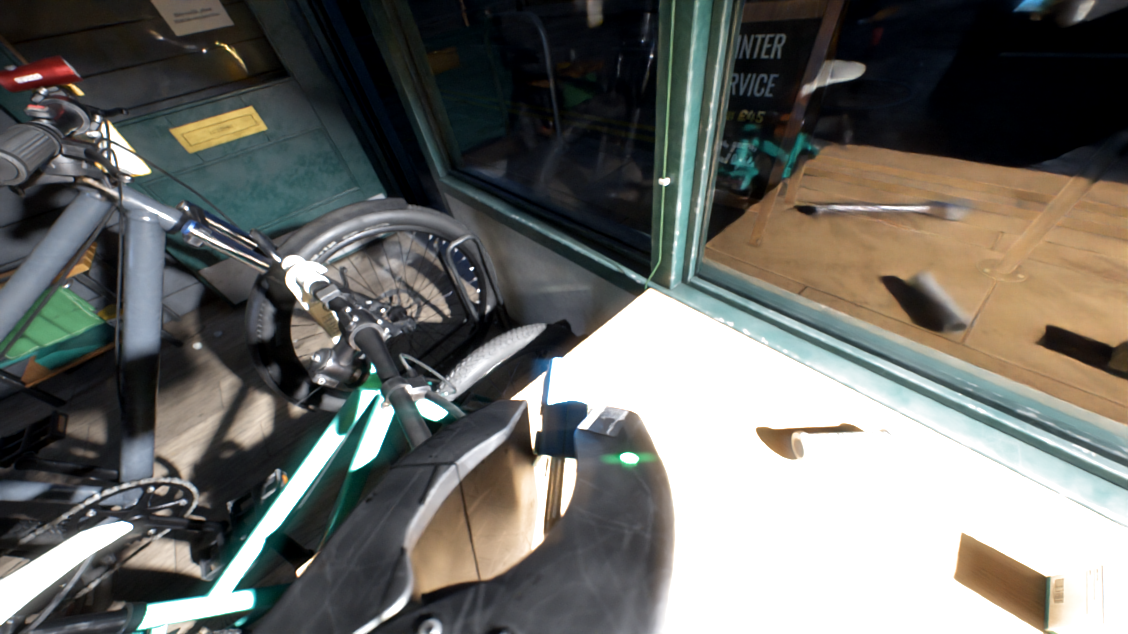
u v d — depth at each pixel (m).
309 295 0.598
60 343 1.586
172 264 1.748
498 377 1.276
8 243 1.416
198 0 1.308
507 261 1.155
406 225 0.919
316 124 1.669
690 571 0.365
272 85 1.521
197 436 1.291
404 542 0.074
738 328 0.573
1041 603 0.314
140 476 0.786
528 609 0.061
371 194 1.955
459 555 0.100
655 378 0.530
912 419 0.439
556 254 0.883
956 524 0.360
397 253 1.983
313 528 1.002
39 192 1.408
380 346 0.450
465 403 0.680
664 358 0.553
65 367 1.467
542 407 0.146
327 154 1.758
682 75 0.423
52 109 0.479
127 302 0.645
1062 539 0.341
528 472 0.142
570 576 0.066
